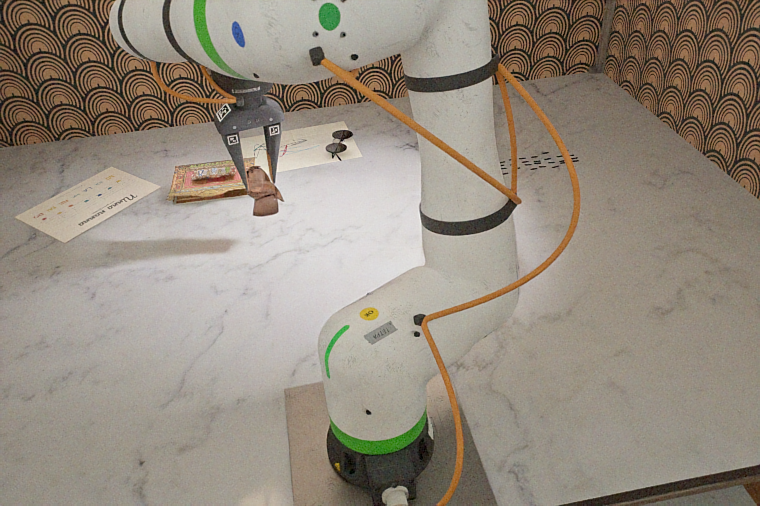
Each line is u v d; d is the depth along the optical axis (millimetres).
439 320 786
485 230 790
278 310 1171
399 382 762
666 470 879
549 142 1611
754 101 1337
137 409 1008
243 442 949
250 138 1710
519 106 1779
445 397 983
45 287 1258
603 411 960
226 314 1170
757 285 1160
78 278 1275
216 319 1161
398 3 609
